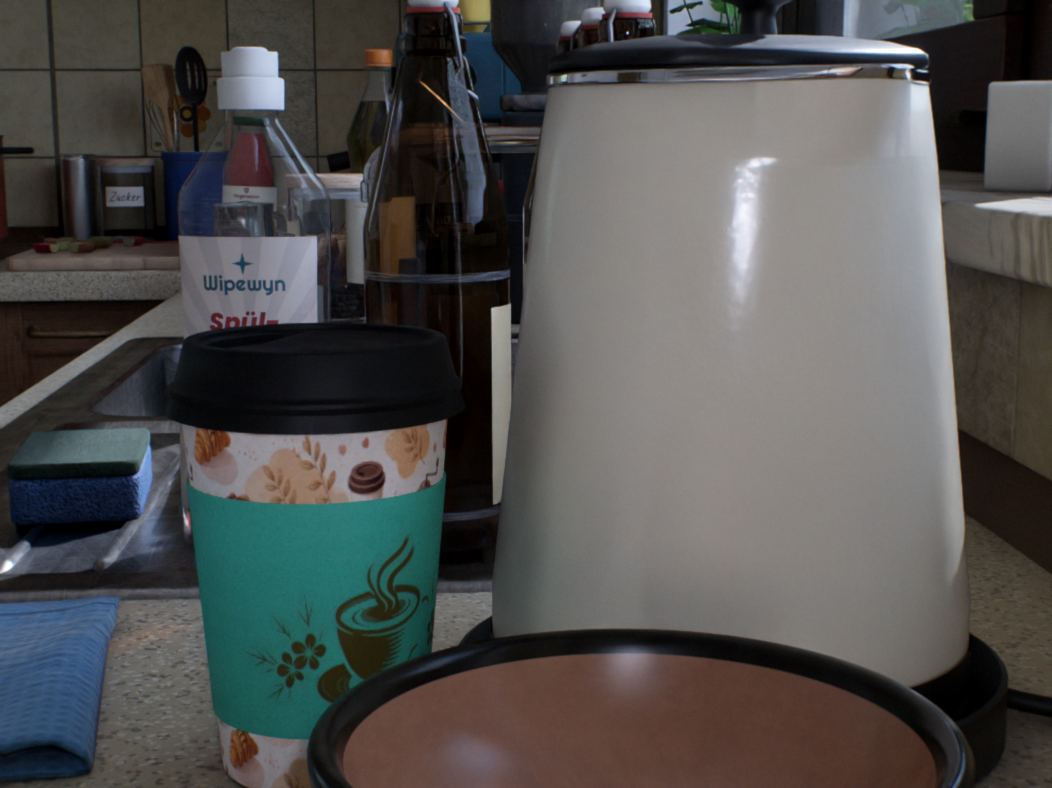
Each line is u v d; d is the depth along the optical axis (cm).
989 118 88.0
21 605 63.1
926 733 36.2
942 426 48.0
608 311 46.2
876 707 38.5
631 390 45.8
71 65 277.4
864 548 45.7
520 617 49.3
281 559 45.4
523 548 49.2
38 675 54.9
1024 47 118.1
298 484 44.9
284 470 44.8
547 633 42.4
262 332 50.7
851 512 45.4
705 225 44.8
